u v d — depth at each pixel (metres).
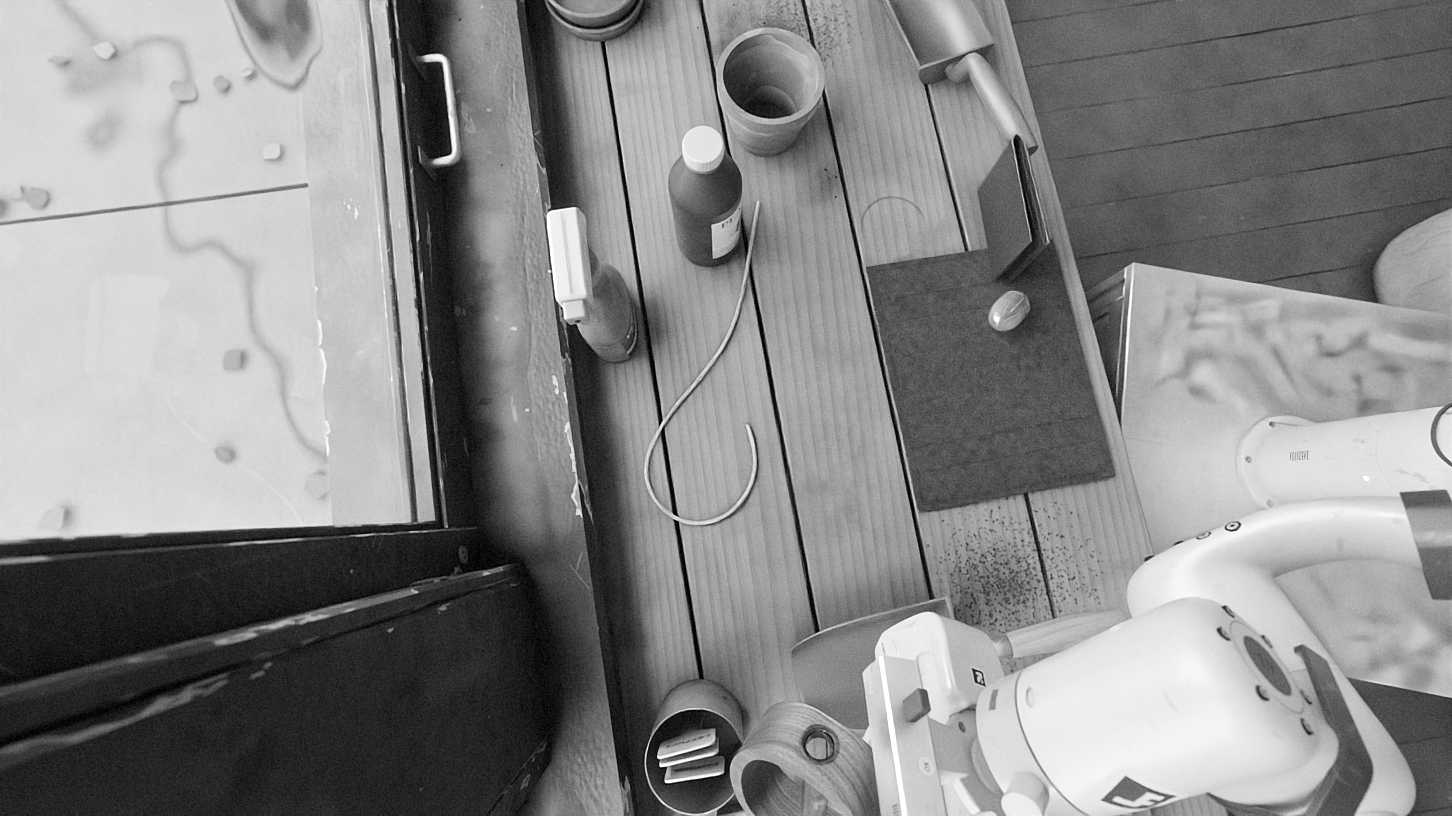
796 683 0.652
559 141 0.741
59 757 0.177
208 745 0.222
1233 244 1.674
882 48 0.773
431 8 0.698
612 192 0.732
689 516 0.676
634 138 0.745
